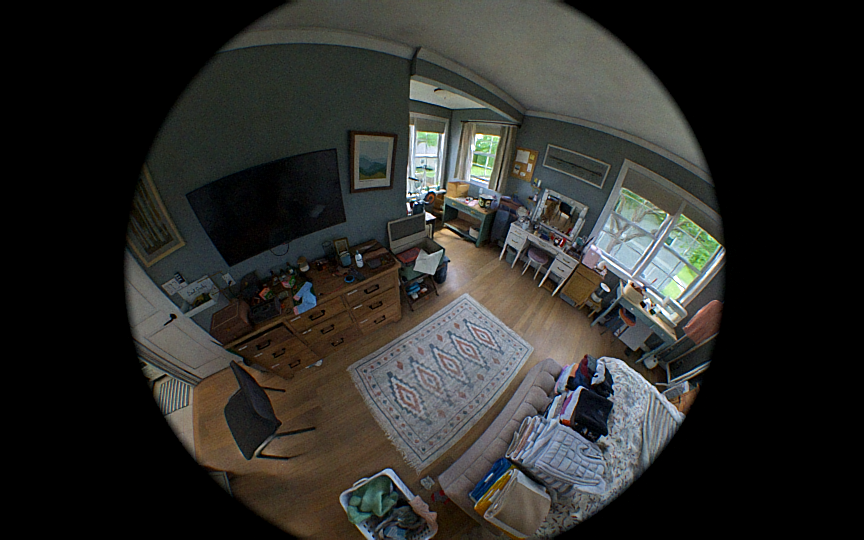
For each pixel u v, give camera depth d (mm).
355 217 1400
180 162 297
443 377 1428
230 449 465
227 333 617
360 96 813
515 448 600
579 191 1744
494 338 1766
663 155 624
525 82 940
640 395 517
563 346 1629
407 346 1665
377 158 1187
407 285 1880
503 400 1235
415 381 1387
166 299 439
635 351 1354
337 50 503
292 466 604
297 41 332
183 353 602
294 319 966
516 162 2317
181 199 390
